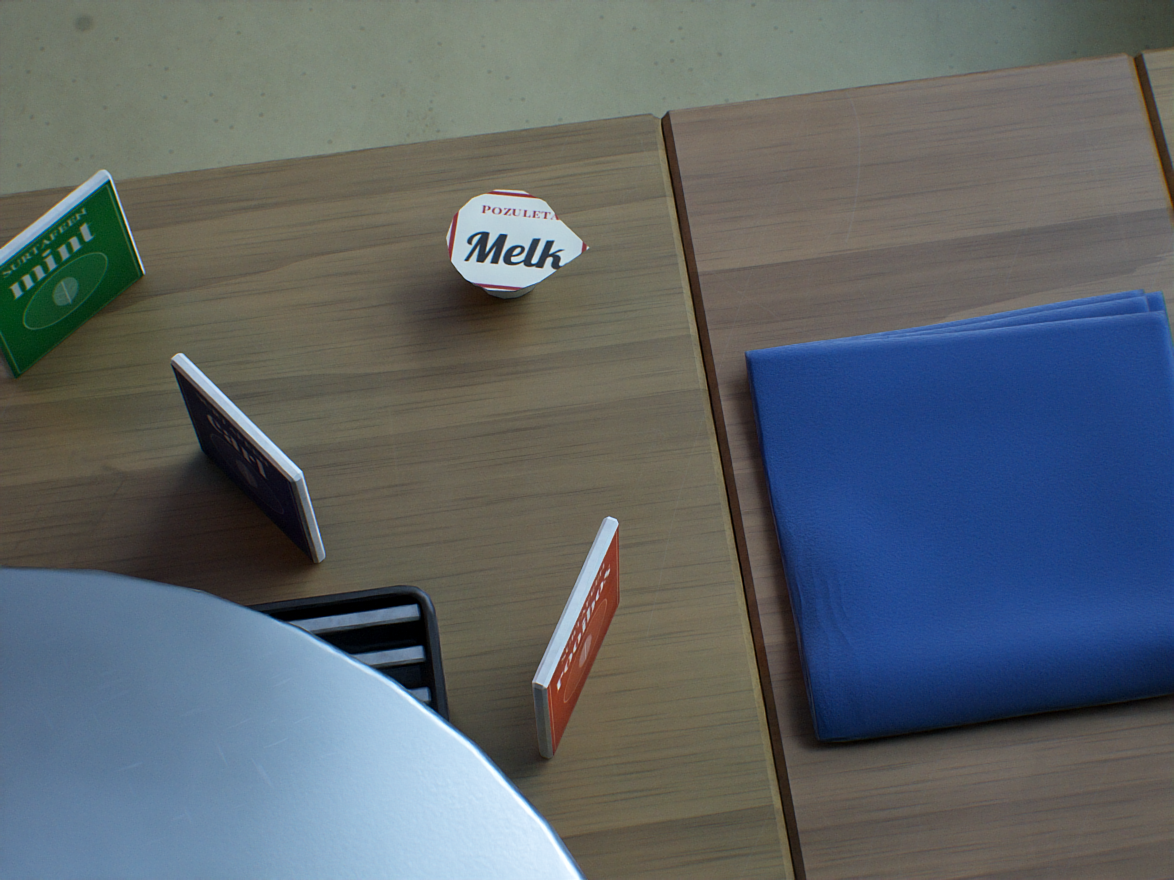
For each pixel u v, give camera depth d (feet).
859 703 2.915
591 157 3.247
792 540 3.011
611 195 3.225
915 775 2.917
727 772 2.921
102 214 3.012
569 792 2.913
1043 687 2.920
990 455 3.056
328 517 3.051
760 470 3.071
